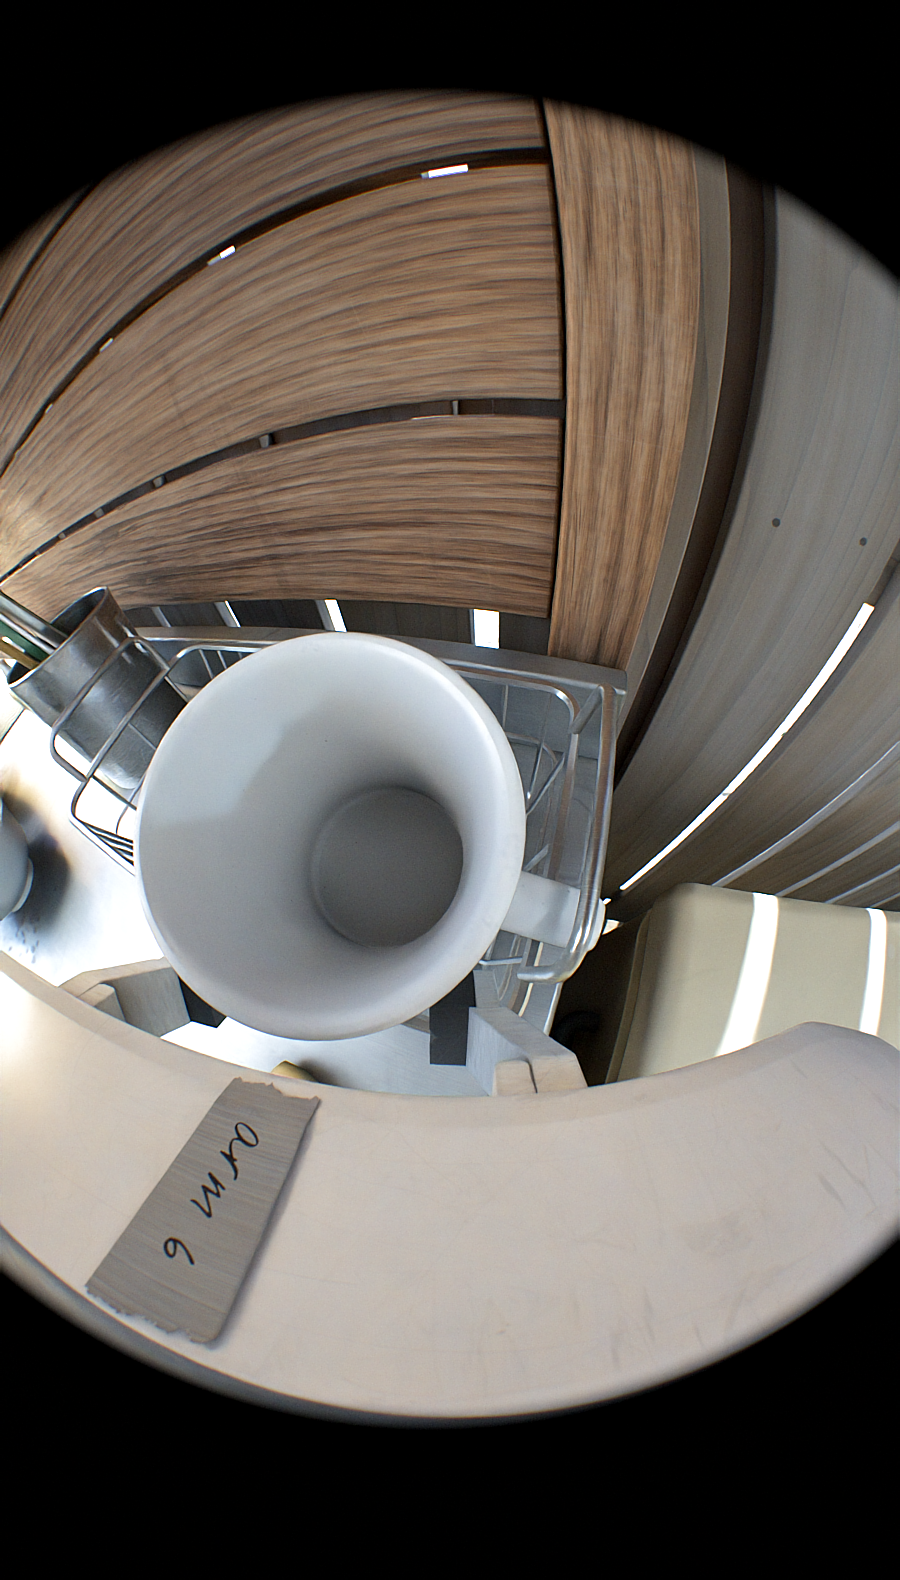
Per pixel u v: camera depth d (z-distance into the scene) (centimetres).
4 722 36.6
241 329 8.2
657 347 6.1
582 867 18.2
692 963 16.6
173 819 7.9
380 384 10.3
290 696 9.7
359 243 5.1
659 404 7.7
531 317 6.9
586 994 30.2
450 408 13.8
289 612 29.8
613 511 11.8
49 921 18.5
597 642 17.2
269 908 10.6
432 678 8.0
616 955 26.2
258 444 17.3
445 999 6.9
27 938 17.6
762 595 15.2
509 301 6.6
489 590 17.6
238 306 7.2
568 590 15.5
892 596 10.2
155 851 7.1
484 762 7.5
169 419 12.2
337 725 11.3
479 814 8.2
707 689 22.1
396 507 15.2
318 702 10.2
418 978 5.9
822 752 20.8
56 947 17.3
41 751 30.3
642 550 12.6
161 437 13.2
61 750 29.6
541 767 21.9
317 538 17.8
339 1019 5.5
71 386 9.2
